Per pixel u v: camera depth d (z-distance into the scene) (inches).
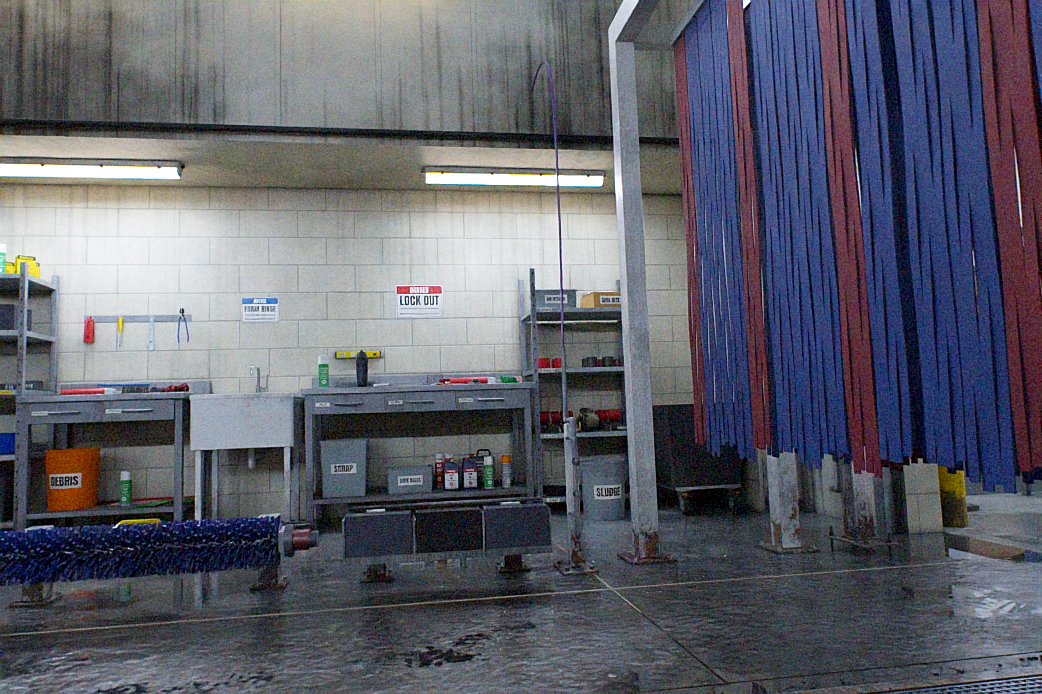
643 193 223.58
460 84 180.83
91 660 85.10
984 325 63.27
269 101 172.80
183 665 82.22
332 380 202.22
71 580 102.87
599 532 161.86
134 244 198.58
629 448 134.39
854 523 132.98
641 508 130.77
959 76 65.59
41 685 77.37
